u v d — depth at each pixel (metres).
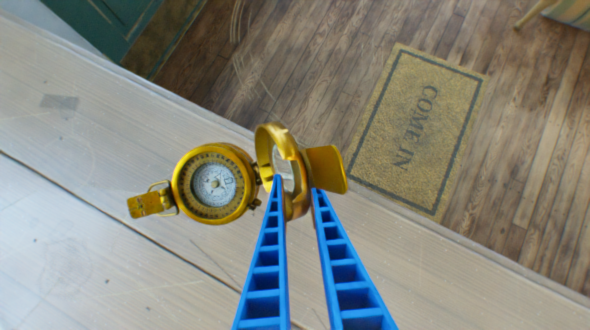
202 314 0.292
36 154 0.340
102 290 0.301
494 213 1.184
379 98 1.312
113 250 0.311
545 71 1.321
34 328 0.295
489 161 1.235
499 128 1.267
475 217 1.183
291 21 1.436
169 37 1.374
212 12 1.466
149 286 0.300
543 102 1.287
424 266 0.294
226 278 0.299
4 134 0.347
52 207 0.324
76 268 0.308
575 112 1.270
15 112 0.354
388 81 1.331
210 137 0.336
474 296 0.286
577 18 1.288
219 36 1.432
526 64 1.333
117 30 1.103
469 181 1.218
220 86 1.367
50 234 0.317
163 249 0.309
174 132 0.339
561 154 1.230
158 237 0.312
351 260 0.113
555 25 1.374
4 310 0.300
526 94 1.299
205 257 0.305
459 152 1.238
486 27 1.386
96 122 0.346
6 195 0.330
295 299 0.292
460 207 1.195
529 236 1.158
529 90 1.303
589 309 0.282
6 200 0.328
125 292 0.300
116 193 0.325
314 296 0.292
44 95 0.357
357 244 0.302
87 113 0.349
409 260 0.296
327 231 0.131
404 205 1.195
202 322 0.290
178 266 0.304
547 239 1.153
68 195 0.327
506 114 1.280
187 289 0.298
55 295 0.302
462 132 1.260
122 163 0.333
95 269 0.307
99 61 0.372
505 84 1.314
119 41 1.131
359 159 1.248
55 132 0.345
